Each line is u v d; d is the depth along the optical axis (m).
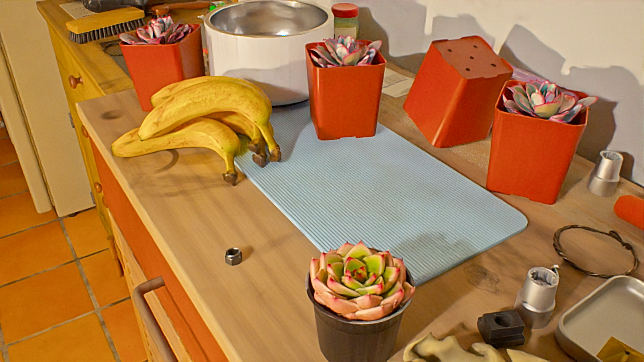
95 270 1.731
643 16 0.581
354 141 0.697
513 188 0.596
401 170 0.640
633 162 0.642
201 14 1.333
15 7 1.521
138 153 0.667
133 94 0.827
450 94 0.625
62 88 1.699
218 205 0.590
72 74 1.328
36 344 1.482
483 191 0.604
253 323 0.452
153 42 0.708
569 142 0.539
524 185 0.588
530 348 0.429
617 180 0.592
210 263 0.513
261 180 0.622
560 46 0.678
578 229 0.555
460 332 0.444
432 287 0.487
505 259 0.517
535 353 0.425
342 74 0.645
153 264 0.668
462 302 0.471
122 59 1.076
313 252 0.526
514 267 0.508
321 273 0.393
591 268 0.506
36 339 1.496
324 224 0.555
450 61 0.626
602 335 0.436
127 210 0.715
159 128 0.634
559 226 0.559
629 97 0.622
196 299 0.481
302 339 0.438
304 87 0.754
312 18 0.835
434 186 0.612
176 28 0.763
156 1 1.371
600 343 0.429
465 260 0.514
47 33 1.600
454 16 0.813
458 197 0.594
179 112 0.629
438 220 0.560
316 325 0.416
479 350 0.394
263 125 0.644
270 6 0.851
